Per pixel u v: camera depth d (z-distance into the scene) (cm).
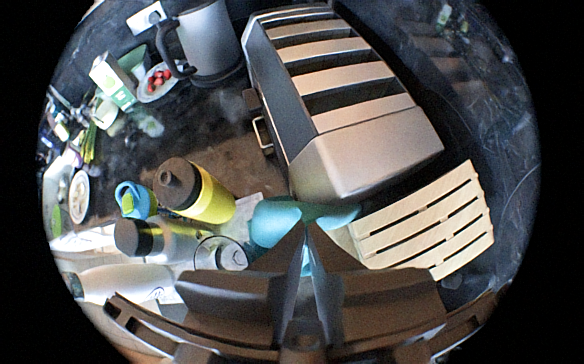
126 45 50.2
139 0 36.6
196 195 23.2
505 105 11.4
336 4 36.3
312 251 9.3
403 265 17.5
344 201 23.5
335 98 25.5
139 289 20.9
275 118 27.4
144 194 24.6
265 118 42.1
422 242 17.1
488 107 14.3
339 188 18.6
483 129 16.3
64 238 36.6
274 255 7.8
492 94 13.0
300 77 23.5
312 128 21.1
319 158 20.2
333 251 7.8
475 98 16.1
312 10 30.3
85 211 36.9
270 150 43.9
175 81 50.8
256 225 24.6
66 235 37.2
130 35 47.5
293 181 25.0
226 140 45.0
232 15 62.4
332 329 5.0
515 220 11.6
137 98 52.2
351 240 33.0
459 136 21.2
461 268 23.1
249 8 62.0
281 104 25.6
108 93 41.3
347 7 33.3
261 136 45.1
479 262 18.5
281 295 5.9
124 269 20.6
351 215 19.7
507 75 9.4
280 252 8.0
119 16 36.7
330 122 21.2
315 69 27.9
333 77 23.5
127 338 81.9
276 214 15.9
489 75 12.3
